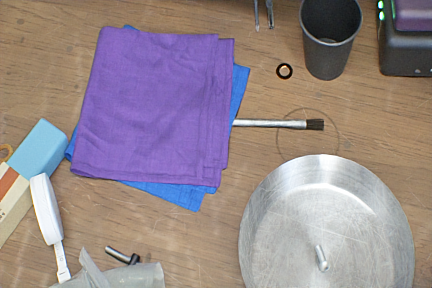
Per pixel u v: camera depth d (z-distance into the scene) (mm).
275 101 658
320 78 665
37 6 733
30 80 685
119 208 611
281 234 576
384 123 640
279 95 661
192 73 667
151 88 661
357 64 674
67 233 601
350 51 682
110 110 651
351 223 578
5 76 689
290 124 635
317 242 571
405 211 595
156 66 674
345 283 552
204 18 713
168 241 593
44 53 701
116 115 648
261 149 633
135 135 636
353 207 585
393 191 605
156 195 614
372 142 630
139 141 633
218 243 589
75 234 600
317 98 657
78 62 693
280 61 681
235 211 603
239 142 638
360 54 680
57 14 726
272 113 651
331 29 677
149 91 659
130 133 637
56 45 705
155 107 649
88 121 636
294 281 555
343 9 655
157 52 682
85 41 706
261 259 566
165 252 588
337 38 680
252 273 559
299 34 696
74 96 673
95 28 714
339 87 662
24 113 666
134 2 729
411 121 639
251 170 622
